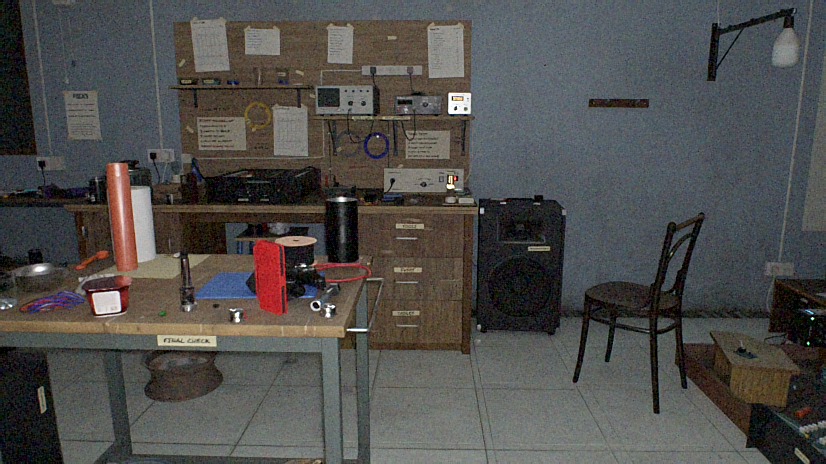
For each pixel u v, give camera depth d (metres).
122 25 3.408
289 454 2.104
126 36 3.420
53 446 1.854
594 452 2.120
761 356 2.428
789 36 2.607
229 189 2.923
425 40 3.366
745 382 2.401
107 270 1.611
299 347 1.230
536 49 3.379
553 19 3.342
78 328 1.206
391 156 3.510
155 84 3.474
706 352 2.854
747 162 3.481
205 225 3.233
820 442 1.911
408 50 3.380
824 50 3.336
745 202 3.531
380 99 3.442
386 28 3.358
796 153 3.462
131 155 3.567
